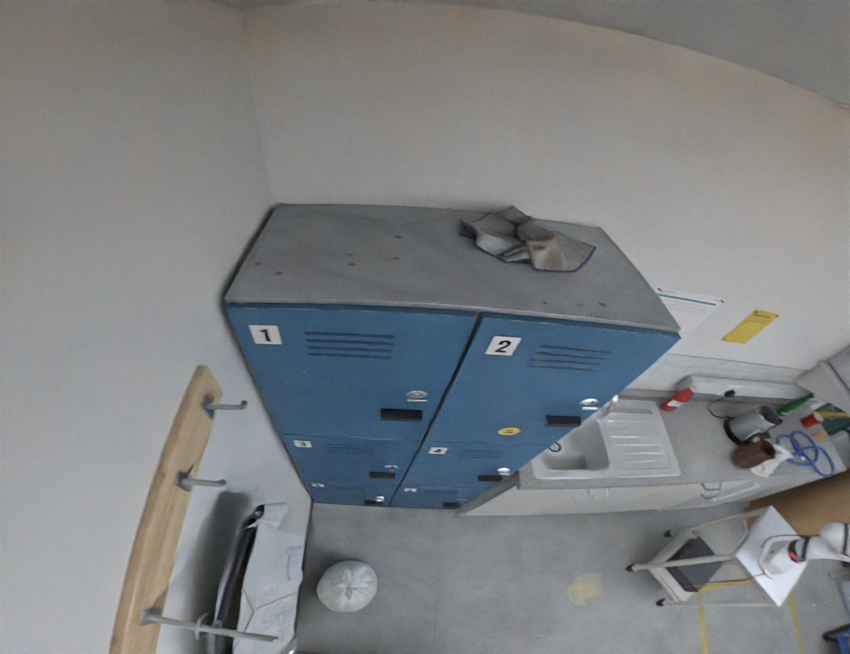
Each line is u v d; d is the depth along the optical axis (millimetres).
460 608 1672
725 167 518
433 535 1949
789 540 1015
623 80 422
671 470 1224
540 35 381
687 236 718
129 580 345
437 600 1709
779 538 1032
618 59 387
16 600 198
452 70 476
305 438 1060
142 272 373
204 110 403
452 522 1993
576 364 627
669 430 1344
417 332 590
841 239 560
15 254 204
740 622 1354
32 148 184
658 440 1322
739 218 622
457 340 599
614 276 614
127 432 377
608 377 655
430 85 512
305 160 696
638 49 359
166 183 375
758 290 811
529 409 803
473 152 641
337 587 1423
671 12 194
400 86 521
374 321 574
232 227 606
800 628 1227
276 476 1133
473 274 601
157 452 442
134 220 336
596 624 1525
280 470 1187
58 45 156
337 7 378
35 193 204
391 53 457
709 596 1507
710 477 1186
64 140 209
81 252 273
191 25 289
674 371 1268
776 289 786
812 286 730
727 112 409
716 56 319
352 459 1208
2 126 152
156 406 437
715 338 1055
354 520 2022
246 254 700
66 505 276
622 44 359
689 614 1461
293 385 780
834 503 1167
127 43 216
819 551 790
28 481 235
